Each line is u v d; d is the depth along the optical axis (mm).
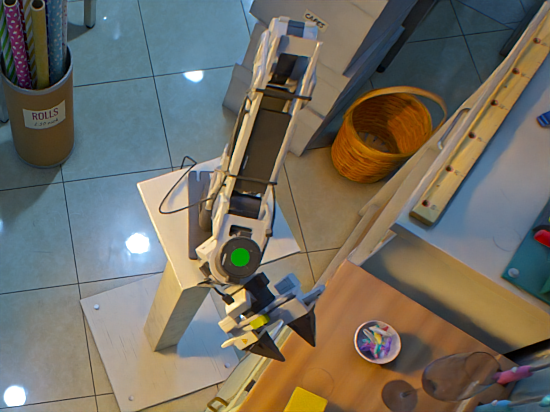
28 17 1595
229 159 854
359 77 1969
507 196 1097
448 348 1086
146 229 2083
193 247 1112
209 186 1071
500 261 1064
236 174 821
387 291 1117
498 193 1099
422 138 1964
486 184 1104
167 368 1938
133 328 1976
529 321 1095
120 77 2249
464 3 2304
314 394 1040
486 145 1125
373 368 1079
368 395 1066
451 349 1085
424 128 1956
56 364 1962
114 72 2256
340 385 1072
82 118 2206
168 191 1154
